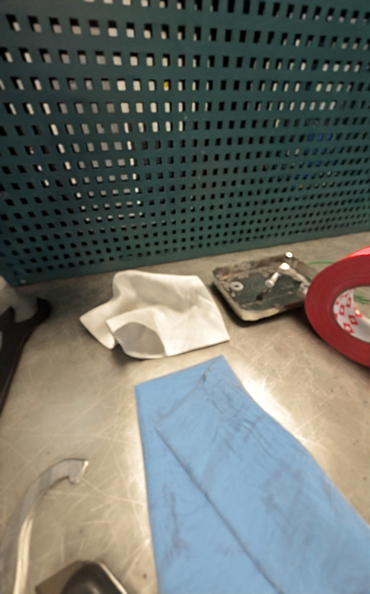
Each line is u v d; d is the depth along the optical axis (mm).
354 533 124
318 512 134
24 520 146
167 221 367
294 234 472
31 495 155
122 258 411
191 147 296
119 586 119
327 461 172
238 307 274
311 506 137
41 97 225
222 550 136
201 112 271
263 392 217
